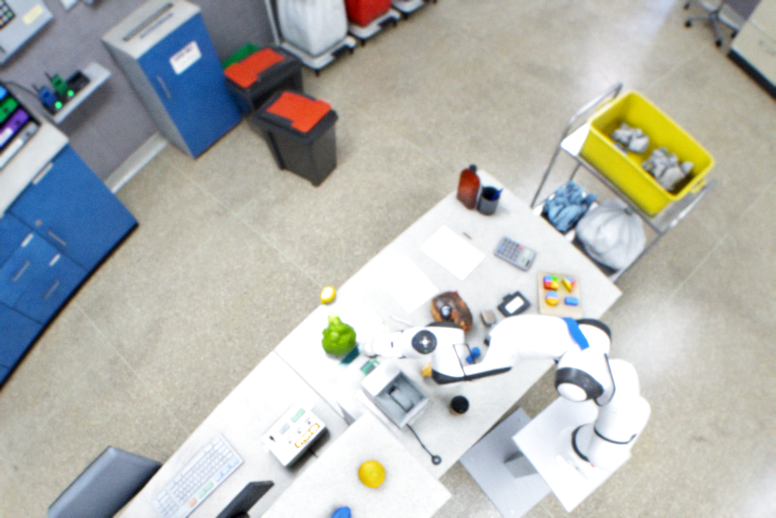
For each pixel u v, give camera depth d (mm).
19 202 1637
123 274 2437
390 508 1233
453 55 2212
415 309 1566
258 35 2106
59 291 2283
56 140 1525
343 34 2087
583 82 2138
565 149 1480
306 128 1820
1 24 1108
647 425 2191
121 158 2283
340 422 1600
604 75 2119
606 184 1473
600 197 2168
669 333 2160
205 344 2396
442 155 2248
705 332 2136
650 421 2189
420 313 1565
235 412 1633
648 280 2161
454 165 2244
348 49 2119
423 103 2245
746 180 2052
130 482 1658
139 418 2441
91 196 1932
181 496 1643
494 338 1022
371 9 2021
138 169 2418
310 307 2340
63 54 1476
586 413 1483
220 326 2387
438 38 2215
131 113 2055
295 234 2337
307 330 1602
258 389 1623
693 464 2169
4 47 1206
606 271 2026
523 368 1537
